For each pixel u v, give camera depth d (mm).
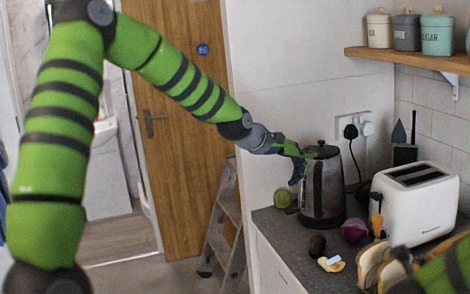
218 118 747
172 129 2284
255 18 1106
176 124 2282
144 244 2791
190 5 2101
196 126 2320
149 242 2813
